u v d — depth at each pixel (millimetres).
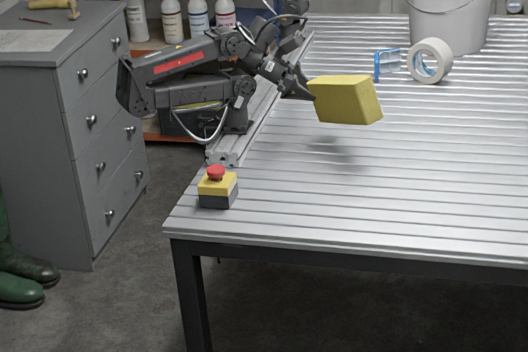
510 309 2902
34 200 3182
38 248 3296
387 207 1811
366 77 1907
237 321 2962
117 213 3423
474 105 2201
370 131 2121
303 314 2967
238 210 1857
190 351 1987
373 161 1988
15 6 3407
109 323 3008
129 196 3530
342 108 1973
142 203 3707
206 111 3919
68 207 3159
